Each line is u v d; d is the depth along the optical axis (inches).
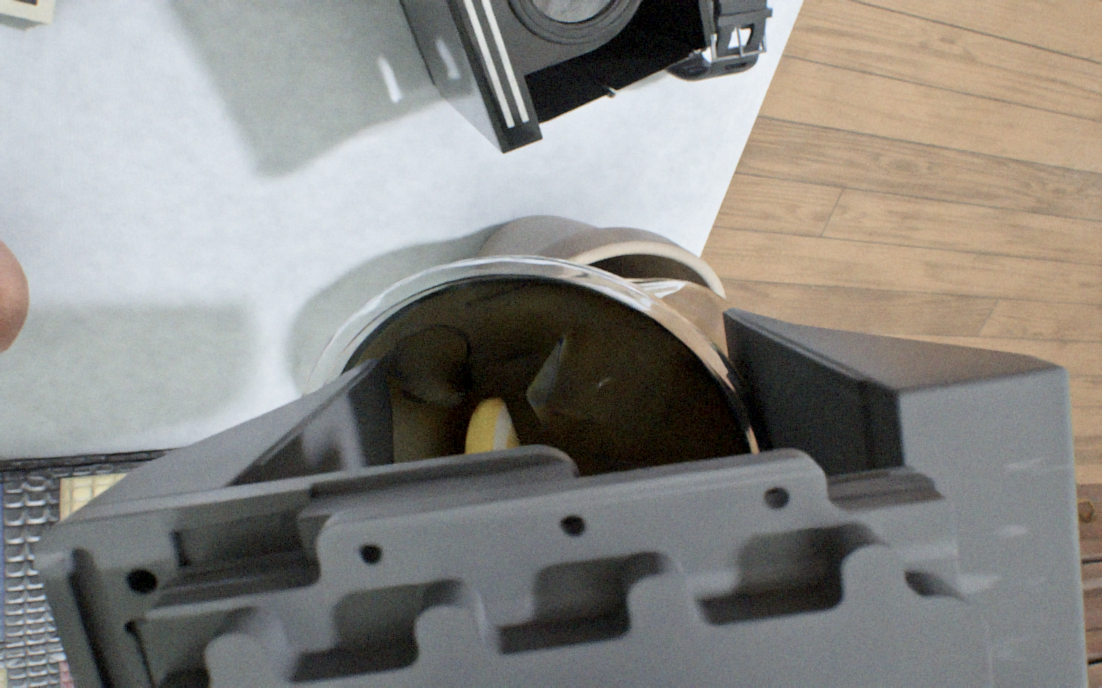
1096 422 79.20
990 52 51.34
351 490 4.04
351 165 16.11
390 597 3.58
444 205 17.17
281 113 15.11
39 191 14.45
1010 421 4.21
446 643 3.39
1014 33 51.18
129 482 4.48
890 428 4.31
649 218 19.03
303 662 3.56
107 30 13.49
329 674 3.44
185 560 4.09
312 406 5.66
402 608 3.59
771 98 47.77
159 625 3.58
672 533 3.54
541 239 15.94
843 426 4.83
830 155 51.41
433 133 16.27
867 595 3.38
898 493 3.65
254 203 15.88
